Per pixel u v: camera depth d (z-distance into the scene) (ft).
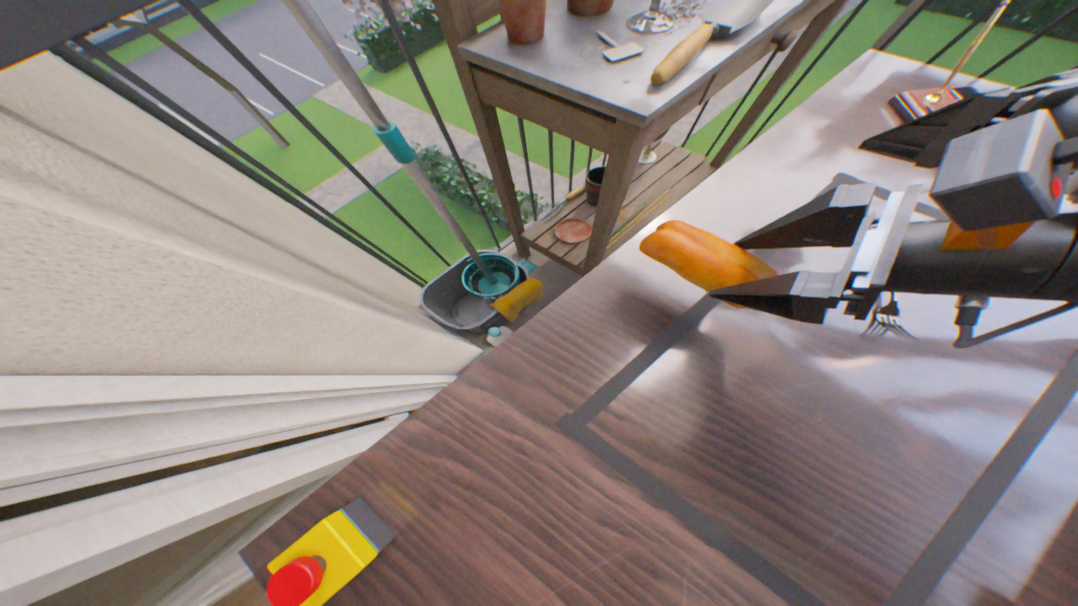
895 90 1.567
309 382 1.422
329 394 1.556
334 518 0.918
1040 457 0.962
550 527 0.988
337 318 1.319
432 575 0.964
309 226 4.976
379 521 1.015
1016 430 0.992
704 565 0.924
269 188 7.715
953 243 0.510
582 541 0.968
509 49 1.385
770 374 1.110
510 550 0.973
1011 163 0.359
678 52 1.149
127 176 1.051
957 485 0.951
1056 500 0.920
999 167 0.366
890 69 1.624
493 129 1.981
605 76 1.270
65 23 0.841
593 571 0.938
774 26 1.360
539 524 0.993
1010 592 0.854
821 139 1.486
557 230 3.315
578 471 1.041
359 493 1.065
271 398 1.247
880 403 1.050
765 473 0.999
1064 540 0.886
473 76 1.607
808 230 0.773
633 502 0.996
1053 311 0.512
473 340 3.752
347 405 1.829
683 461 1.029
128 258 0.670
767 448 1.025
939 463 0.975
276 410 1.401
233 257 0.950
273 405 1.420
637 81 1.245
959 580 0.871
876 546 0.911
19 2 0.780
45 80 1.893
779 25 1.400
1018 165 0.353
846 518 0.941
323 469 1.721
